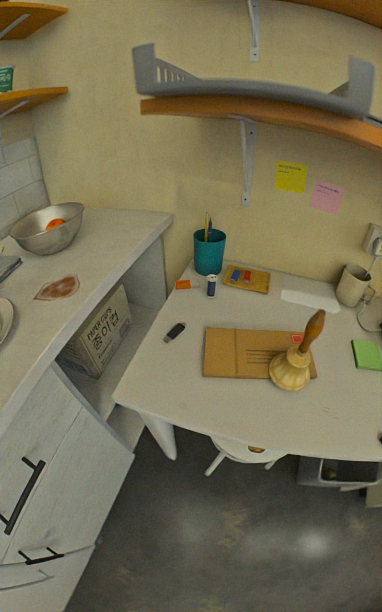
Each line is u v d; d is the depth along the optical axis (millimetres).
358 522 568
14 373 267
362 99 117
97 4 199
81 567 433
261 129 422
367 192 419
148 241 549
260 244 631
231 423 353
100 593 385
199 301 565
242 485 813
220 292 588
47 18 188
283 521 666
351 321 511
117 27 274
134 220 610
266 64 302
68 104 469
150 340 480
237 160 494
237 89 160
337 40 187
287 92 145
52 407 349
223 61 324
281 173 479
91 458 501
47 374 331
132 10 229
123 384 405
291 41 236
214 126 450
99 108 471
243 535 640
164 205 643
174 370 429
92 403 638
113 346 755
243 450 560
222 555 576
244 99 194
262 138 437
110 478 631
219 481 833
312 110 176
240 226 615
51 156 613
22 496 221
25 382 266
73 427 416
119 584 443
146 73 162
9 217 597
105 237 542
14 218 618
